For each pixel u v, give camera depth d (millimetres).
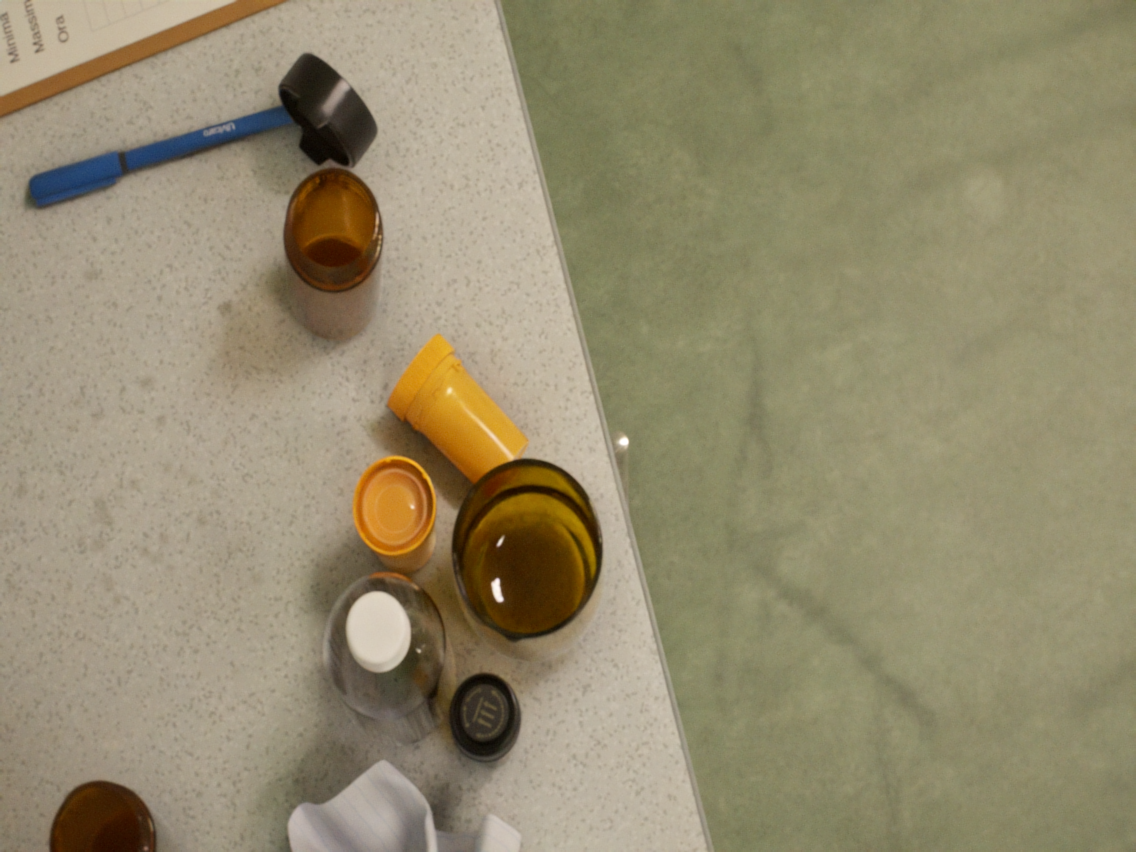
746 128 2522
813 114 2524
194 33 1588
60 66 1584
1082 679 2426
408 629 1401
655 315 2489
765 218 2506
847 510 2455
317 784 1510
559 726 1516
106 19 1589
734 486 2459
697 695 2425
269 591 1530
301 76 1530
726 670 2429
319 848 1489
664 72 2532
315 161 1572
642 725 1516
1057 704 2422
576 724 1516
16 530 1537
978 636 2433
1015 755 2414
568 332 1557
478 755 1435
